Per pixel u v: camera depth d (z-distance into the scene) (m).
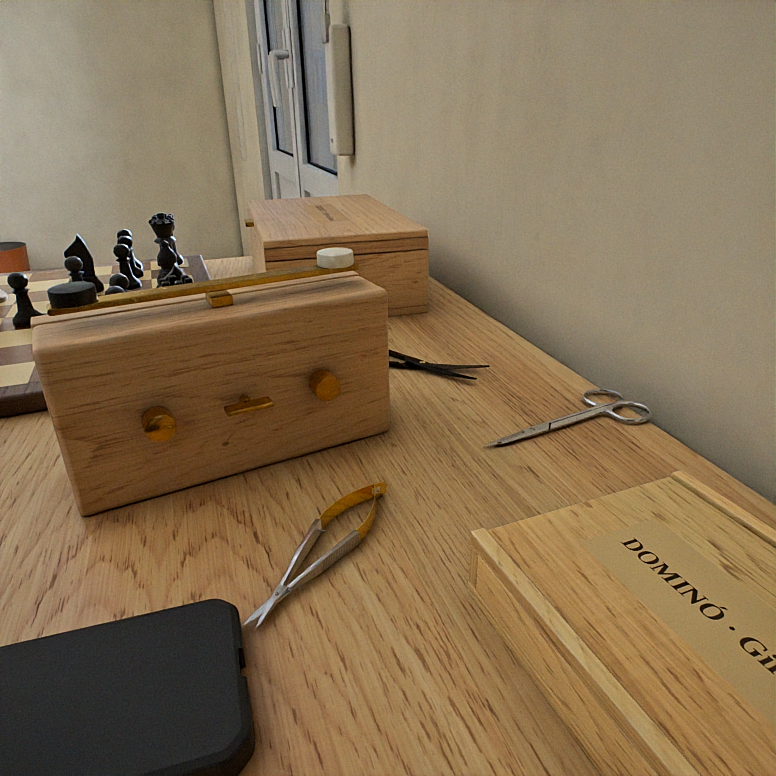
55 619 0.264
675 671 0.197
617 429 0.404
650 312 0.430
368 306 0.362
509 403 0.441
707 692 0.190
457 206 0.706
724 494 0.337
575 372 0.529
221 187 3.477
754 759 0.171
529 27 0.517
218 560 0.296
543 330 0.568
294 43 1.571
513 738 0.211
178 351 0.318
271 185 2.323
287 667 0.240
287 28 1.570
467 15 0.616
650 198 0.413
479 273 0.678
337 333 0.359
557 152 0.506
